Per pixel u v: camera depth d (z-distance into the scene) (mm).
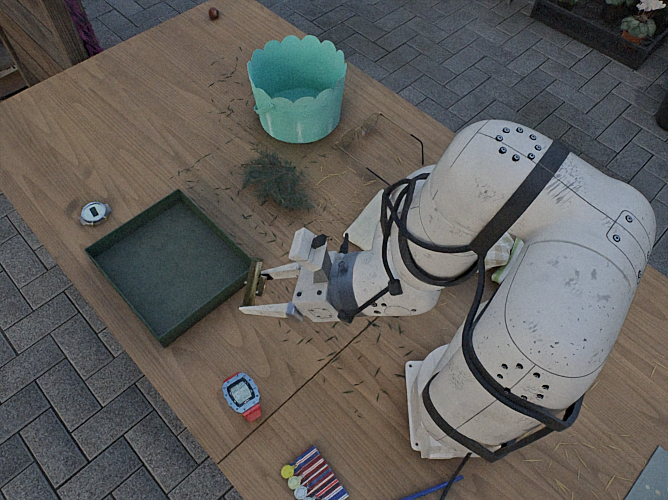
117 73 1139
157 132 1042
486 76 2392
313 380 771
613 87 2376
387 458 713
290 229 919
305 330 815
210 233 907
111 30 2530
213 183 973
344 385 768
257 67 1020
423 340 810
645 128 2231
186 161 1001
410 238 444
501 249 844
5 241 1844
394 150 1029
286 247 899
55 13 1129
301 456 706
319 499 678
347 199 959
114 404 1533
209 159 1006
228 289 821
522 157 354
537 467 710
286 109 947
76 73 1137
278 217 933
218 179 978
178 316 819
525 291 323
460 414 404
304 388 764
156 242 895
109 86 1115
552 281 318
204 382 765
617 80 2402
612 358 800
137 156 1006
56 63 1428
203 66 1157
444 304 845
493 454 423
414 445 718
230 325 816
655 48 2498
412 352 799
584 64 2462
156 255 880
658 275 884
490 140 362
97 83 1120
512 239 913
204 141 1031
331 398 757
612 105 2305
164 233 905
